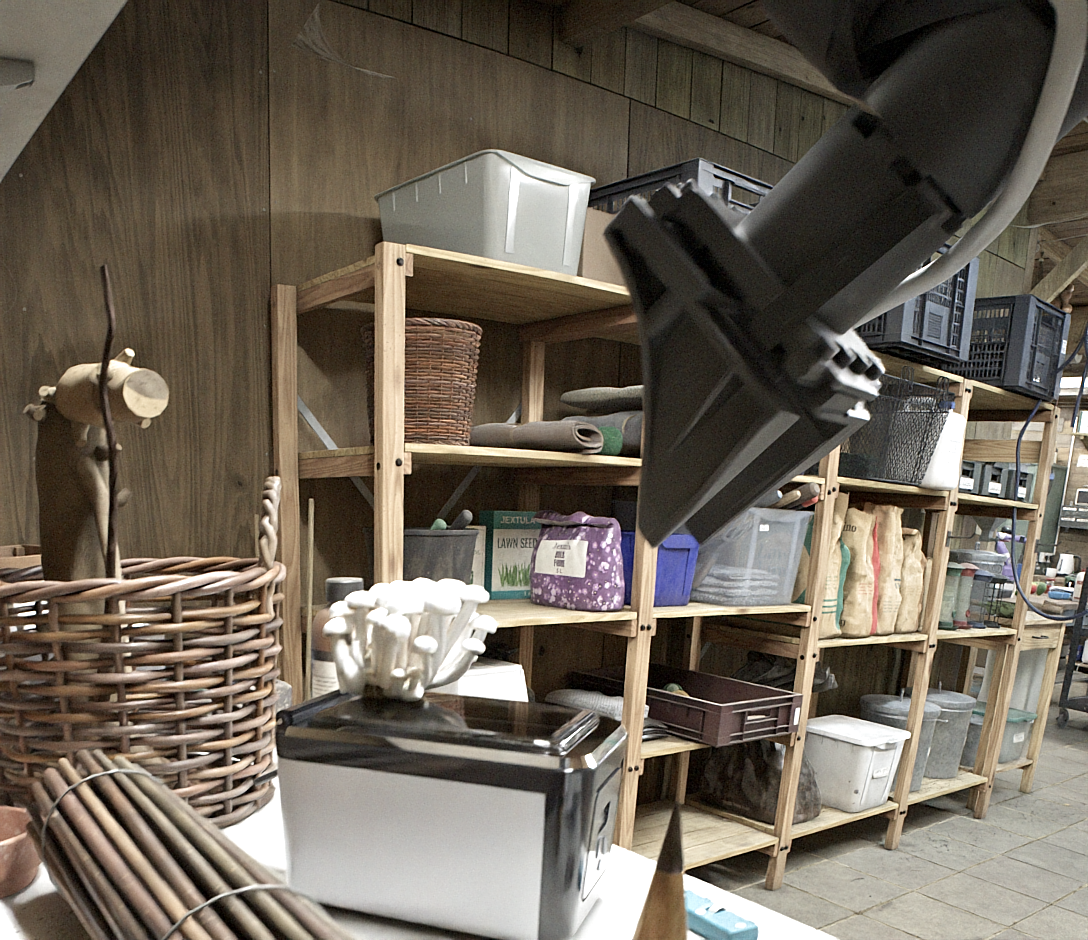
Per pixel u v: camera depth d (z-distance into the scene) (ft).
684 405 1.113
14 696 2.309
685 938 1.275
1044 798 13.864
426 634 1.971
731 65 8.598
